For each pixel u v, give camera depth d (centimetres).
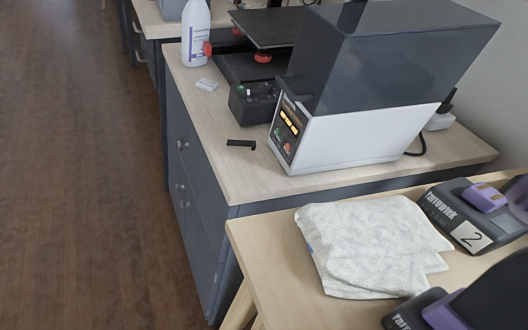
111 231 137.0
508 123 59.9
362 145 52.7
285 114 52.7
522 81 56.8
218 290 85.4
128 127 187.1
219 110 69.6
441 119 63.3
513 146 59.7
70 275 122.8
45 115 194.1
